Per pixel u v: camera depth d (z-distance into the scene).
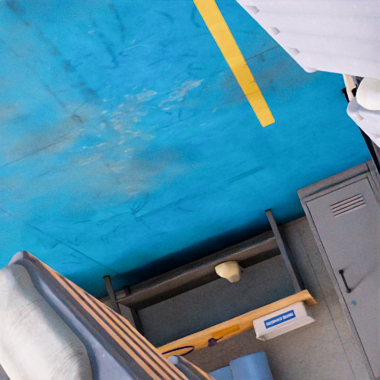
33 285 0.109
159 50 2.495
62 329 0.097
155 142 3.057
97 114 2.728
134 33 2.370
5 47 2.227
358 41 0.110
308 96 3.117
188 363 0.132
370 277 3.825
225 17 2.445
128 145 3.008
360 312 3.796
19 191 3.060
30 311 0.104
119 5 2.224
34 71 2.379
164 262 4.388
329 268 3.884
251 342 4.343
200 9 2.365
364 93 0.134
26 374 0.098
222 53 2.630
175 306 4.495
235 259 4.213
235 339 4.368
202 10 2.373
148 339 4.486
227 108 2.993
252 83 2.879
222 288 4.456
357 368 4.172
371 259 3.845
